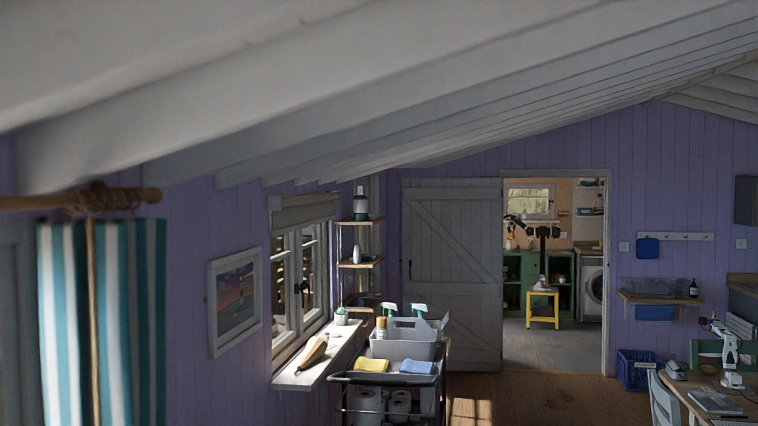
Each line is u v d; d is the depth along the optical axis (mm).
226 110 970
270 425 2341
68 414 1067
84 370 1087
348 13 926
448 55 920
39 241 1055
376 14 918
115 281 1063
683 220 4911
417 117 1718
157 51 555
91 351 1080
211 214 1816
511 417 4248
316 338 2655
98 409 1051
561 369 5298
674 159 4896
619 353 4949
